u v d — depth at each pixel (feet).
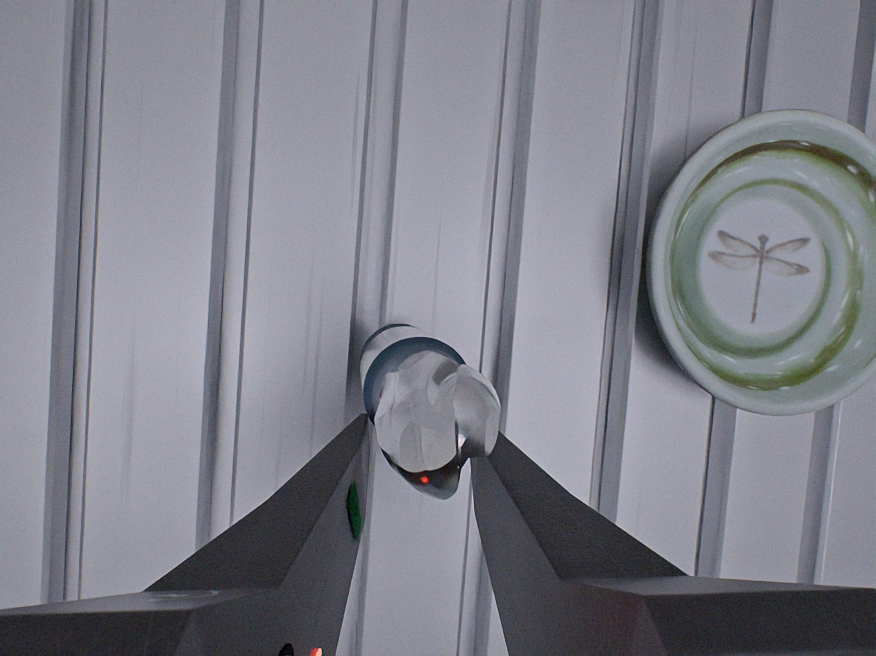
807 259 0.625
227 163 0.569
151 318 0.543
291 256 0.561
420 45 0.569
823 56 0.644
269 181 0.553
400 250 0.578
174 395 0.551
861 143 0.573
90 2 0.553
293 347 0.567
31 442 0.532
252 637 0.199
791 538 0.676
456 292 0.591
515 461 0.328
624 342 0.636
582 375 0.620
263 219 0.554
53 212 0.523
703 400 0.646
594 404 0.624
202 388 0.555
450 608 0.611
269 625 0.215
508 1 0.581
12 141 0.514
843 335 0.620
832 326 0.625
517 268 0.602
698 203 0.592
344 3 0.554
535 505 0.281
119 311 0.538
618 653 0.180
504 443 0.352
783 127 0.565
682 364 0.558
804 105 0.644
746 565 0.668
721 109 0.627
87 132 0.559
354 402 0.619
